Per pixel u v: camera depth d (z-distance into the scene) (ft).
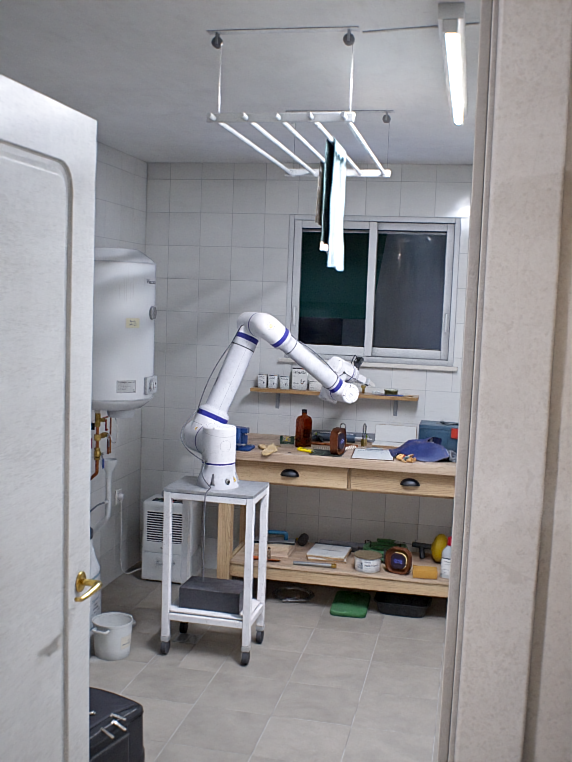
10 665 5.735
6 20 8.294
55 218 6.015
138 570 17.540
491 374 2.790
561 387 2.793
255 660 13.395
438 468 14.661
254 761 10.427
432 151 14.826
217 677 12.736
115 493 16.707
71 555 6.560
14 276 5.521
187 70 10.028
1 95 5.213
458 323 16.377
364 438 16.348
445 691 3.074
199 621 13.280
